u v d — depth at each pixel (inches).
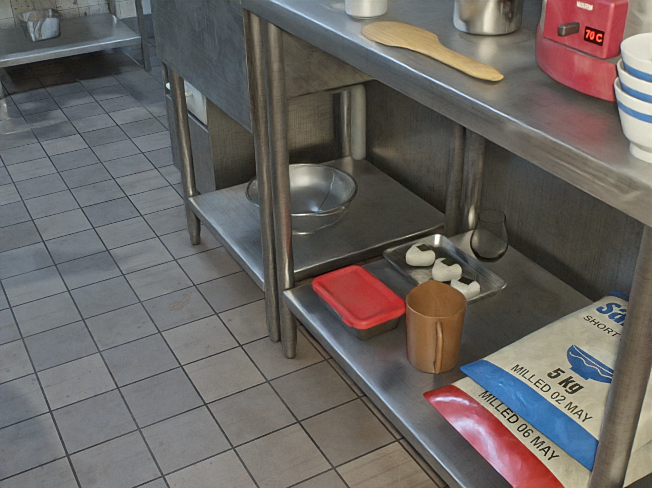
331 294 65.46
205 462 63.58
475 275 71.00
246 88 62.72
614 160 31.63
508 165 74.38
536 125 34.76
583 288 69.89
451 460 52.64
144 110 128.07
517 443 49.86
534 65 41.42
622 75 30.29
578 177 32.90
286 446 64.87
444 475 52.44
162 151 114.45
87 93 135.28
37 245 92.87
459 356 61.71
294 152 96.15
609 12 33.37
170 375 72.69
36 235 94.85
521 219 74.83
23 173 109.34
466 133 78.72
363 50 45.11
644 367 34.66
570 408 48.17
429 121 83.78
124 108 129.01
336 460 63.46
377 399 58.46
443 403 54.27
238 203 87.12
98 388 71.39
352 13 49.13
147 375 72.76
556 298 67.95
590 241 67.57
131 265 88.72
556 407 48.52
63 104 131.16
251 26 60.80
